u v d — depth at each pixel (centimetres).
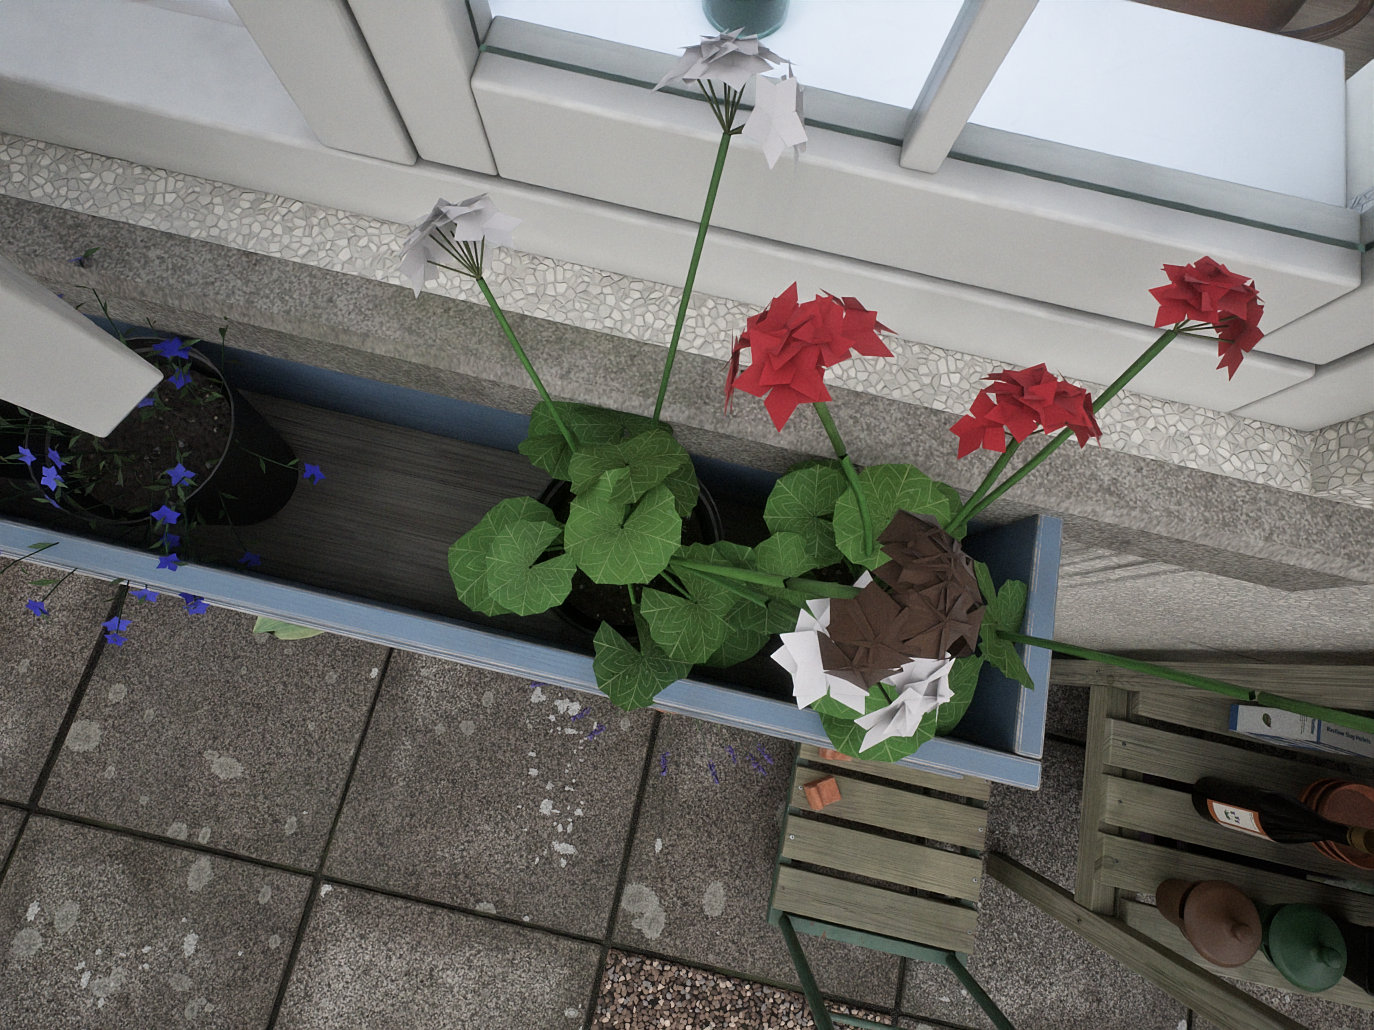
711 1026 123.0
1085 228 28.4
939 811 118.6
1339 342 31.8
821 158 28.3
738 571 23.4
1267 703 20.0
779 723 36.5
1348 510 38.9
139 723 130.2
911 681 17.3
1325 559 38.3
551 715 134.0
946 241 31.1
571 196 34.4
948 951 115.6
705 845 130.0
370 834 127.6
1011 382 24.5
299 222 39.8
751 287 37.8
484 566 37.9
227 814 127.3
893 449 38.4
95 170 39.9
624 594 42.8
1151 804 103.7
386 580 52.7
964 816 118.6
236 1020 119.7
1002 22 21.5
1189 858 102.2
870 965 126.6
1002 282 33.1
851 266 34.3
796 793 118.2
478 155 32.7
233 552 52.6
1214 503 38.6
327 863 126.1
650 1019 122.8
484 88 28.5
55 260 38.6
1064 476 38.5
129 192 39.7
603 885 127.5
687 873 128.7
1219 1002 78.0
